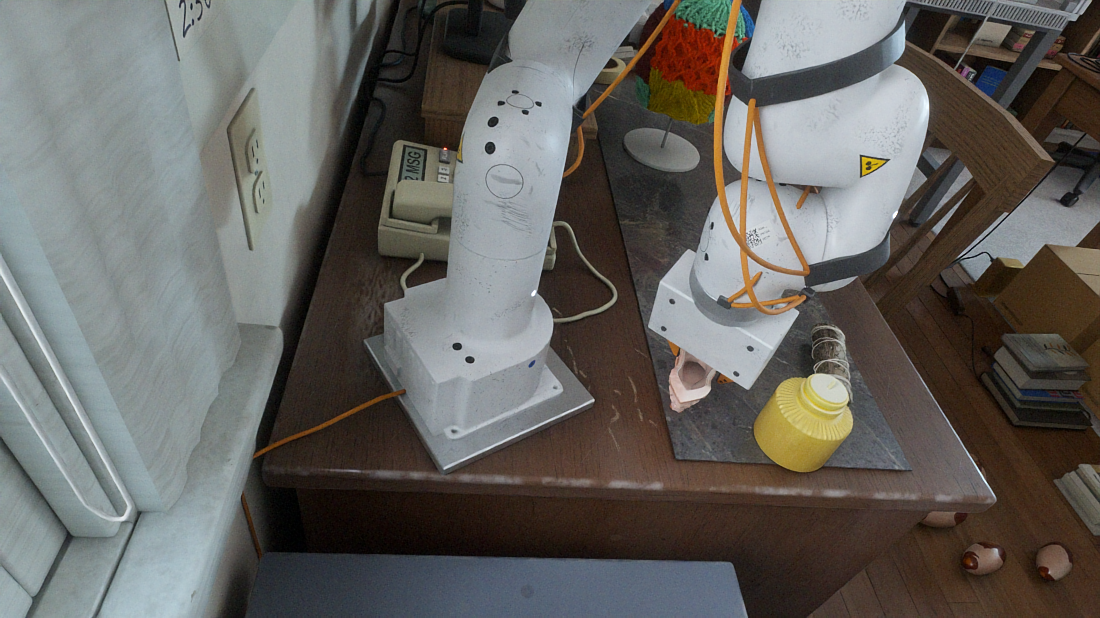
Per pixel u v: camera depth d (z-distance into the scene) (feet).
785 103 1.271
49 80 0.763
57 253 0.801
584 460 1.950
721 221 1.537
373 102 3.314
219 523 1.244
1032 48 6.861
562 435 2.003
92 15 0.839
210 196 1.443
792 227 1.486
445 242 2.407
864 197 1.389
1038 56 6.882
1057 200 9.826
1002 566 4.858
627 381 2.217
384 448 1.857
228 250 1.592
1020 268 7.289
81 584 1.107
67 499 1.064
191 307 1.237
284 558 1.842
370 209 2.659
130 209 0.983
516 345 1.838
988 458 5.648
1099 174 9.879
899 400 2.391
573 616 1.868
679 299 1.871
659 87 3.032
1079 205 9.836
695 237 2.916
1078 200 9.965
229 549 1.806
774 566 2.543
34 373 0.891
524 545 2.285
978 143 3.382
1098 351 6.322
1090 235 7.235
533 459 1.920
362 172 2.842
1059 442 5.958
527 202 1.479
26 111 0.710
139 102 0.983
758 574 2.589
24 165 0.721
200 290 1.294
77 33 0.811
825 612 4.339
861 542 2.436
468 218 1.542
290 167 2.133
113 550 1.155
